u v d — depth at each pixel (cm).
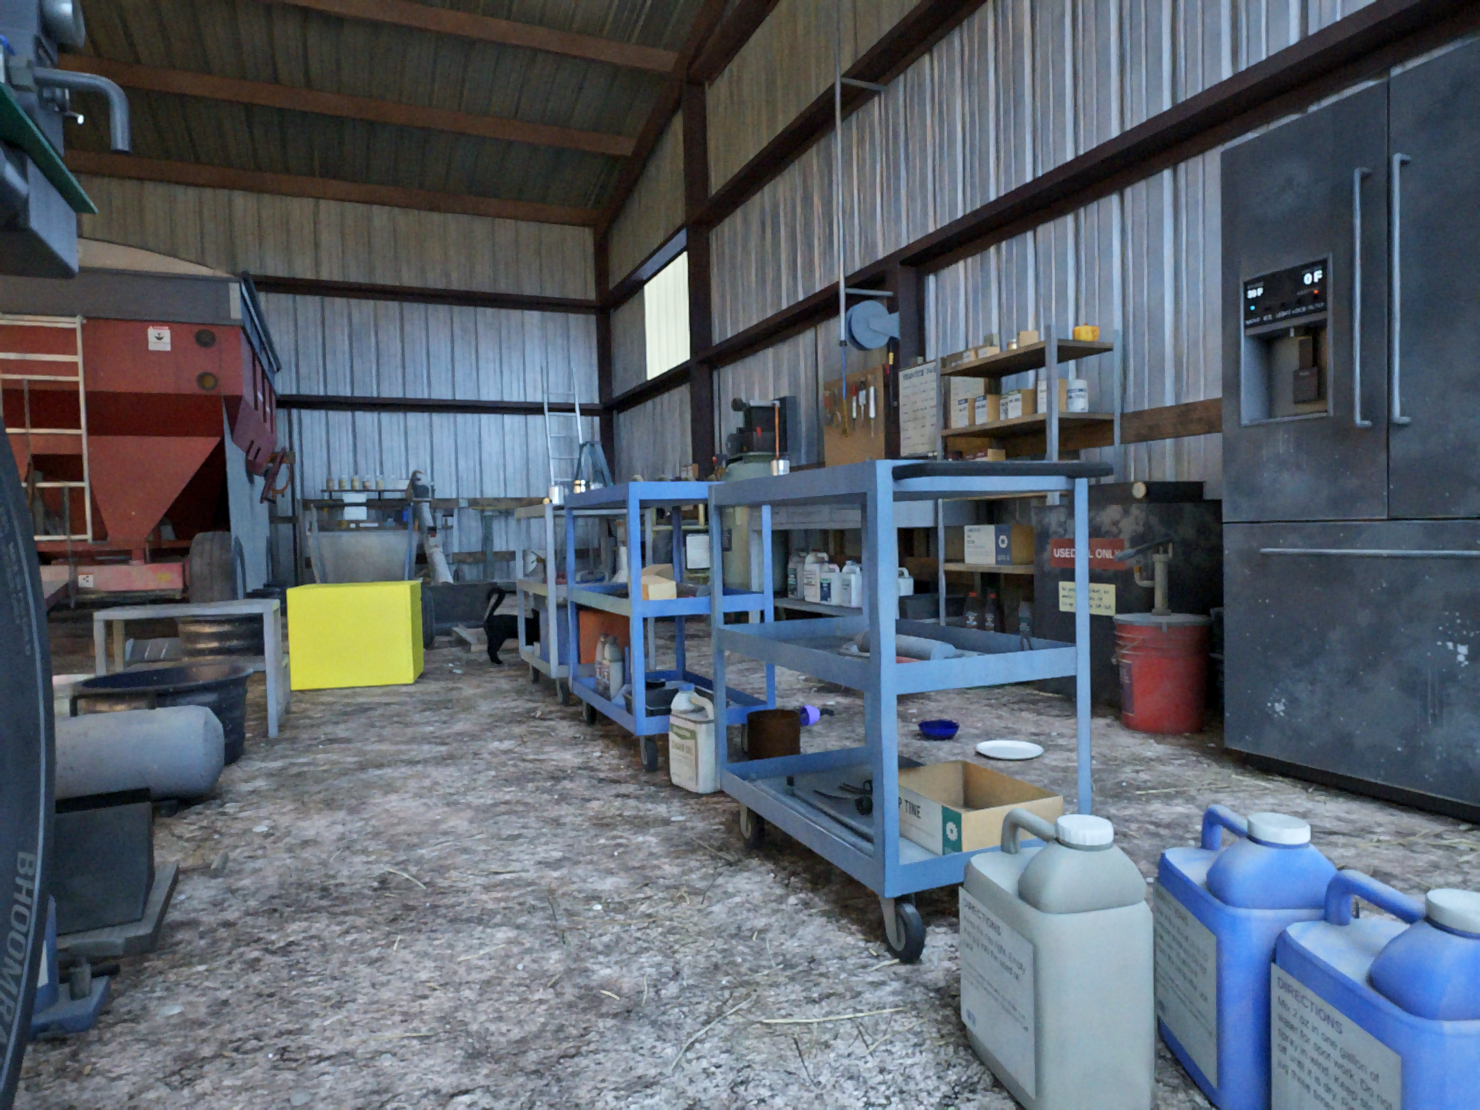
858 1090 120.1
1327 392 246.1
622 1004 143.5
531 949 163.2
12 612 102.4
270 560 987.9
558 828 229.6
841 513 530.5
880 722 148.8
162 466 676.1
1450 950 86.2
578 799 254.1
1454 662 210.8
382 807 251.3
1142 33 428.7
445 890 191.4
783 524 602.1
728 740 320.2
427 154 1097.3
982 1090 119.5
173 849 221.3
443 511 1195.0
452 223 1190.4
